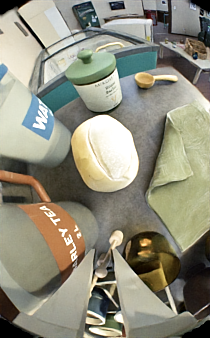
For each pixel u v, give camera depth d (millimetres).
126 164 144
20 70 344
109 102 196
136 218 177
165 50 1270
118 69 346
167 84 210
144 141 199
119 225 182
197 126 172
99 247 180
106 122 156
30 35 499
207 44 909
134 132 207
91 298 107
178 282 119
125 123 214
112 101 197
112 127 152
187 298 55
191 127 175
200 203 148
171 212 160
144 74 206
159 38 1424
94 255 92
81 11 651
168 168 164
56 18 441
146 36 495
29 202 219
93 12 739
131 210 182
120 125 165
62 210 132
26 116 109
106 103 196
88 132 162
